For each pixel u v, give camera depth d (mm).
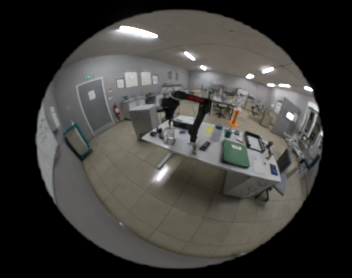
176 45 1441
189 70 6003
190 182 1159
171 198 945
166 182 1154
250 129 2623
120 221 509
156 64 3041
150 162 1457
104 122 2303
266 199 614
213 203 852
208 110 586
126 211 679
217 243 274
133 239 260
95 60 725
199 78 6212
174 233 500
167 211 779
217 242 292
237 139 846
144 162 1448
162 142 817
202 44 1236
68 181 281
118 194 873
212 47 1318
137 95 3182
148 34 601
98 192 780
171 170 1339
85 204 287
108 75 1571
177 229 555
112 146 1755
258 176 454
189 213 758
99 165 1242
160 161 1487
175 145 784
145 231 477
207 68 4570
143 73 2787
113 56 1159
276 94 2773
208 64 3505
